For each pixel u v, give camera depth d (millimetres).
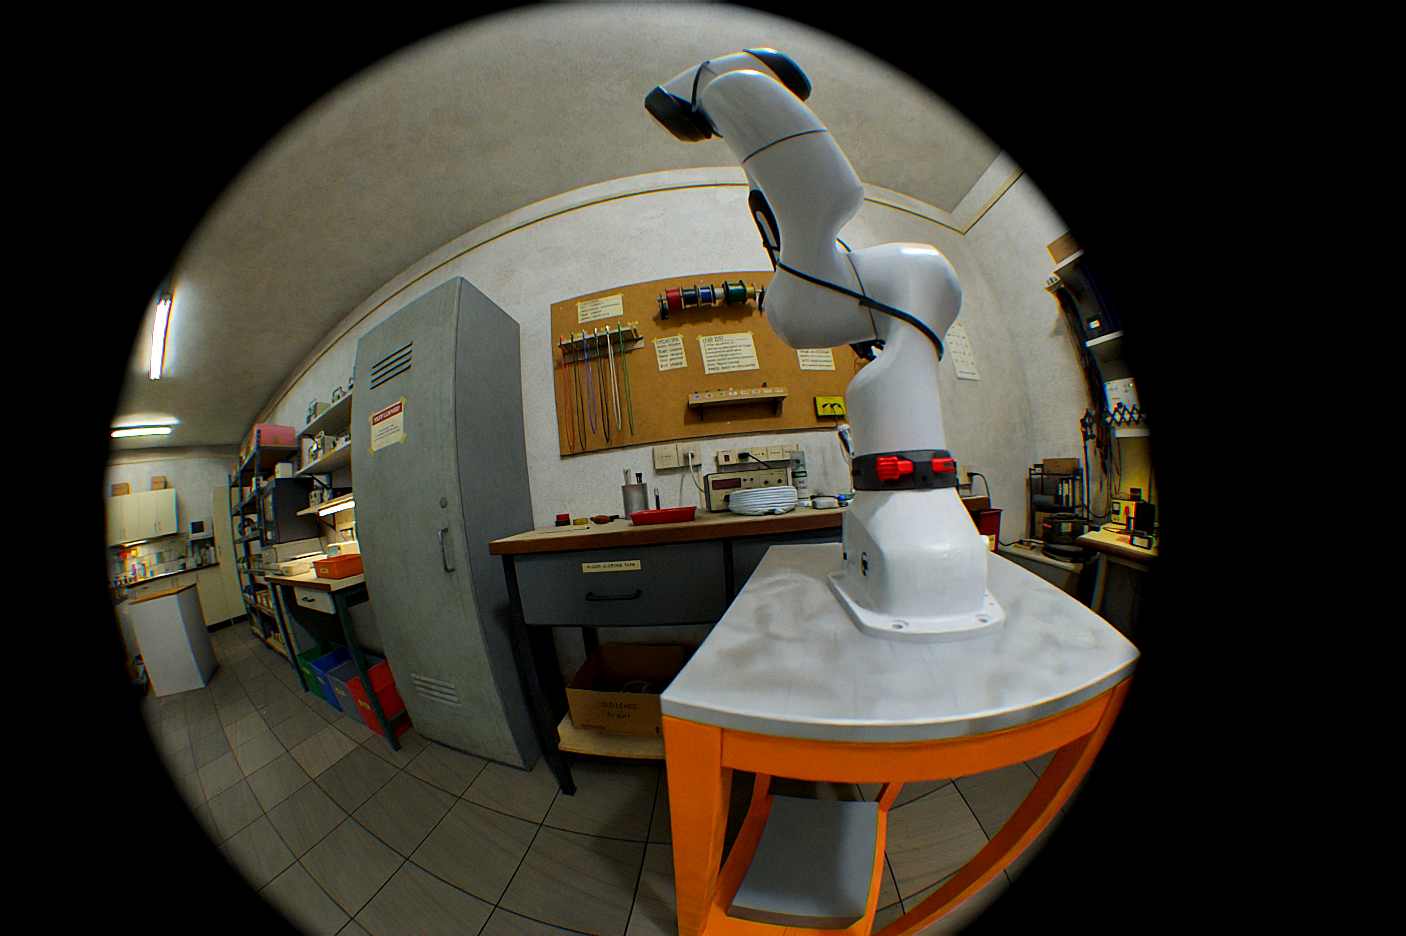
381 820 526
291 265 681
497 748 905
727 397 988
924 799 413
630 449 1163
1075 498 399
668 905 380
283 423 1771
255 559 1533
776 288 272
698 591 643
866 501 253
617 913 363
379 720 900
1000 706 64
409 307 797
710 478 837
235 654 1213
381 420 856
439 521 833
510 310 1198
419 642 915
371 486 892
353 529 1514
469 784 816
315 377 1584
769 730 137
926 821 334
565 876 482
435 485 824
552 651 1272
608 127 649
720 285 1002
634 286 1067
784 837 388
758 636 229
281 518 1256
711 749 158
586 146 761
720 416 1069
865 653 166
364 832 441
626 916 353
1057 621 75
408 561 880
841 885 216
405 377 819
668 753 175
